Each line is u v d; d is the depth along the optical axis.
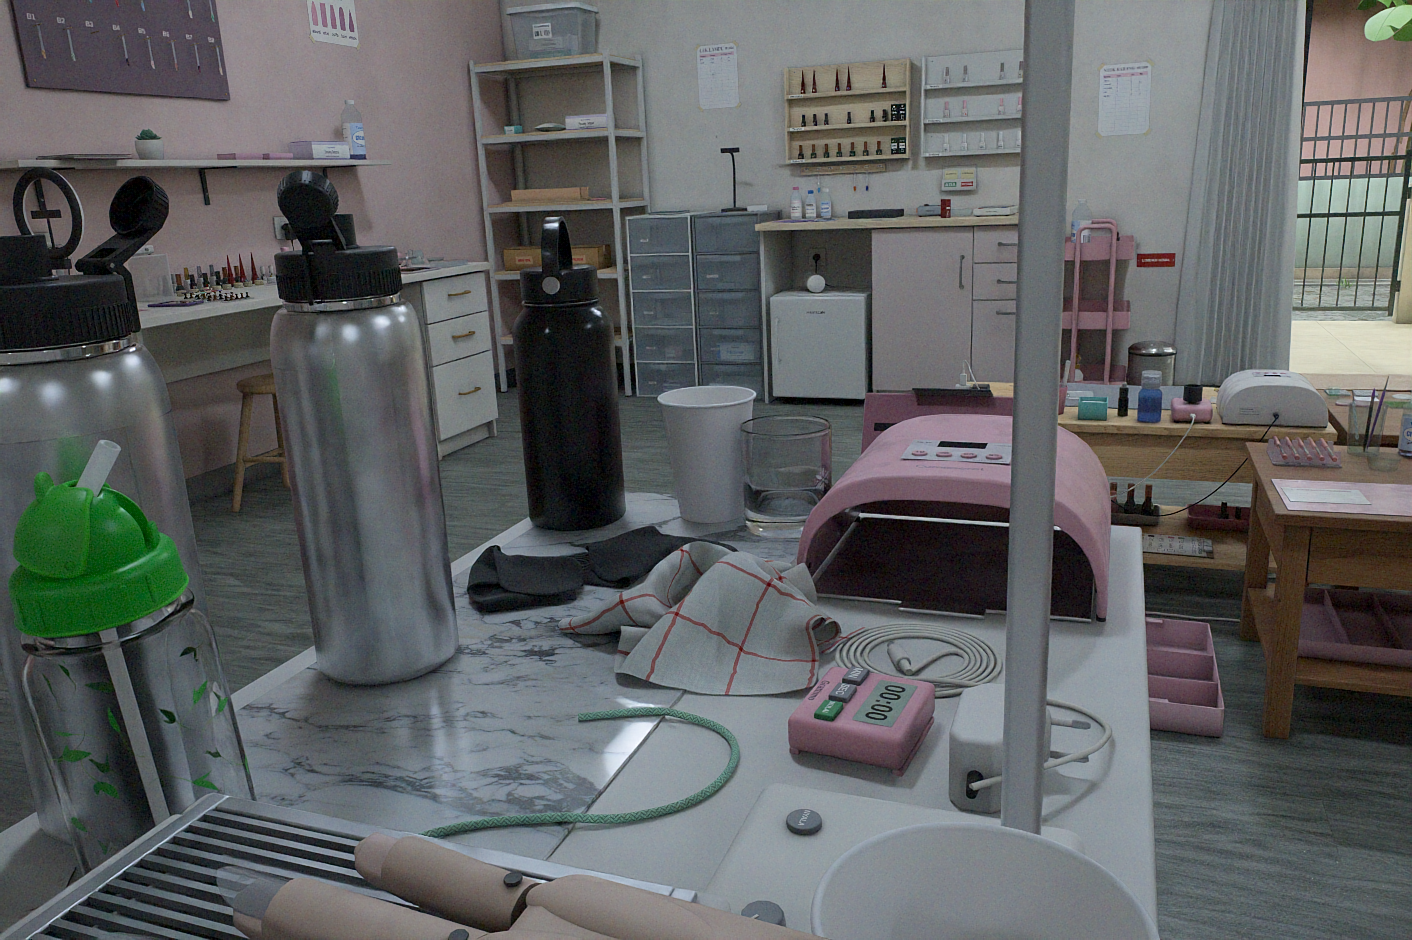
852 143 5.107
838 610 0.771
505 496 3.806
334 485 0.638
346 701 0.660
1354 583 1.893
